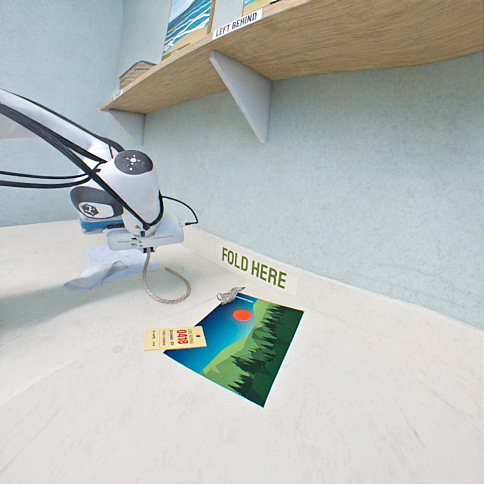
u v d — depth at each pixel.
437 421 0.276
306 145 0.565
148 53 1.205
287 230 0.613
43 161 1.403
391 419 0.267
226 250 0.744
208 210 0.826
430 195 0.382
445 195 0.362
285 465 0.217
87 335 0.350
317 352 0.386
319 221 0.551
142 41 1.290
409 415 0.274
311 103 0.547
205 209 0.838
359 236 0.486
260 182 0.665
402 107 0.406
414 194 0.404
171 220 0.533
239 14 0.692
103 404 0.254
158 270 0.675
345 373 0.330
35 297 0.428
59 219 1.540
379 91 0.435
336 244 0.523
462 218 0.344
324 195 0.540
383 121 0.437
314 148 0.551
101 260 0.658
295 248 0.598
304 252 0.581
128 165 0.344
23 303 0.410
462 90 0.334
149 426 0.236
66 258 0.617
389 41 0.319
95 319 0.392
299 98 0.568
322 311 0.526
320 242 0.551
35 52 1.297
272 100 0.624
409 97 0.394
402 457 0.239
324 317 0.509
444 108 0.353
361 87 0.460
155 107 1.012
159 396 0.267
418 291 0.395
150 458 0.216
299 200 0.585
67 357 0.307
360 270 0.484
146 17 1.262
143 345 0.355
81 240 0.782
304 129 0.565
